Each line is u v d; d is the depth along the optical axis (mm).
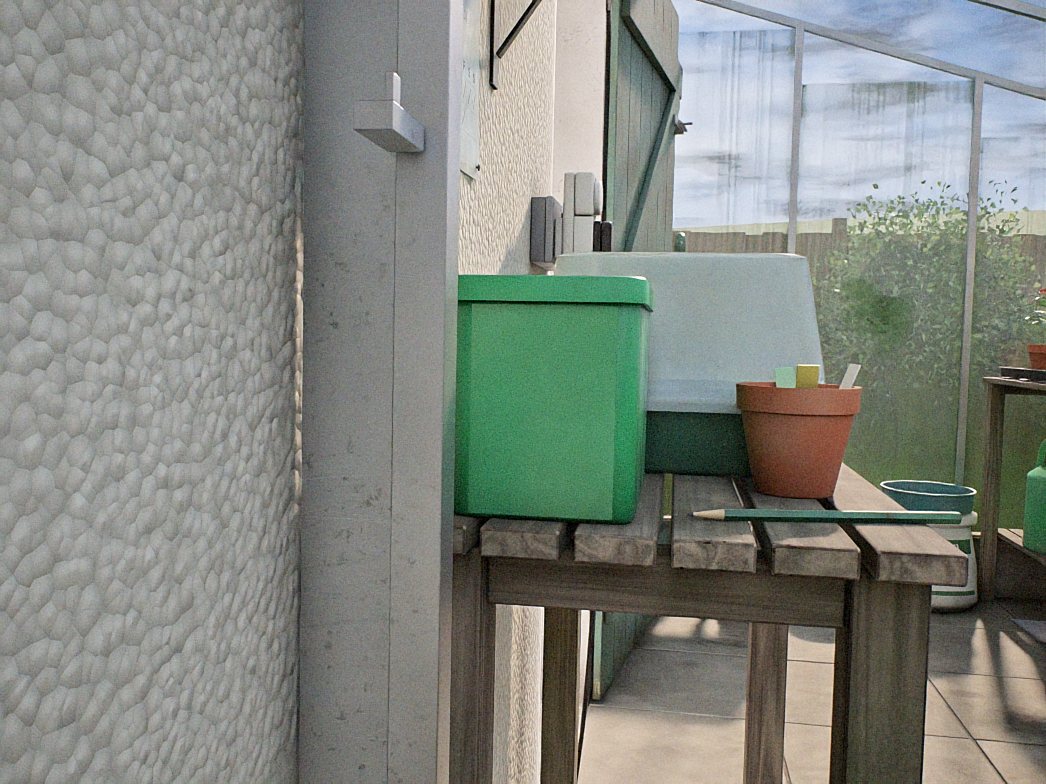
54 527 285
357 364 461
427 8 434
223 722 399
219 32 376
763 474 673
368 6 450
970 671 2573
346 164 457
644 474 729
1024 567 3312
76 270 292
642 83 2454
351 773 474
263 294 424
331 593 470
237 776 414
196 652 374
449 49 434
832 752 579
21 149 266
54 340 283
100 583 309
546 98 1278
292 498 464
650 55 2485
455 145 451
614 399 548
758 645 1155
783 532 545
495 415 561
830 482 665
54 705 288
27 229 269
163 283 341
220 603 393
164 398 345
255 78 409
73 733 298
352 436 464
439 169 438
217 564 389
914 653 532
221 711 397
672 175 2953
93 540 305
